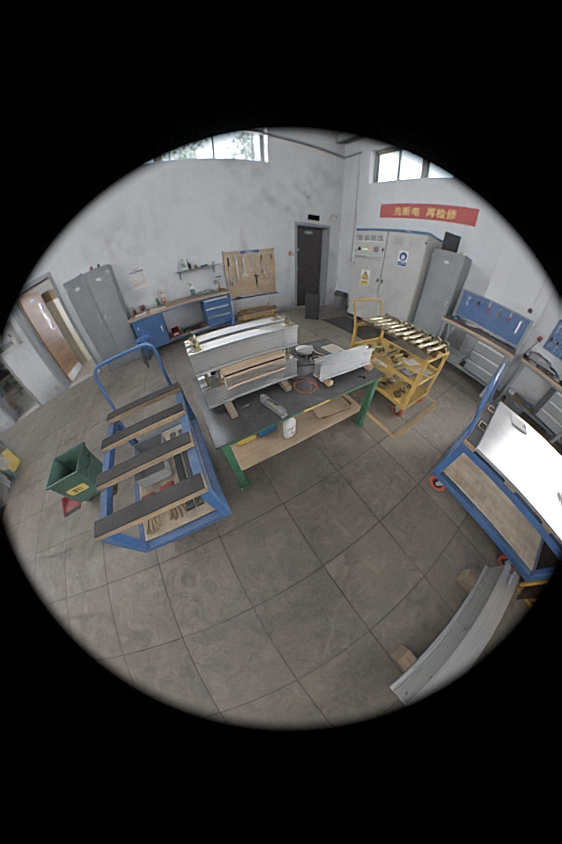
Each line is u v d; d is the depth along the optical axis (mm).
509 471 673
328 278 4216
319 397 1120
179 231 2090
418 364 1689
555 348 1176
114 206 1242
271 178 1973
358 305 3629
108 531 563
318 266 4014
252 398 1123
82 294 1681
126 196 1232
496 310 1647
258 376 979
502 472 676
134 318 2293
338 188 2470
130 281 2225
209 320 3048
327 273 4094
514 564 635
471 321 2062
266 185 2055
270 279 3568
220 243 2588
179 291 2852
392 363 1678
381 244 2410
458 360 2291
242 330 956
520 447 767
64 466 1073
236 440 928
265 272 3400
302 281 4148
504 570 583
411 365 1664
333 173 2163
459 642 439
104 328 2234
